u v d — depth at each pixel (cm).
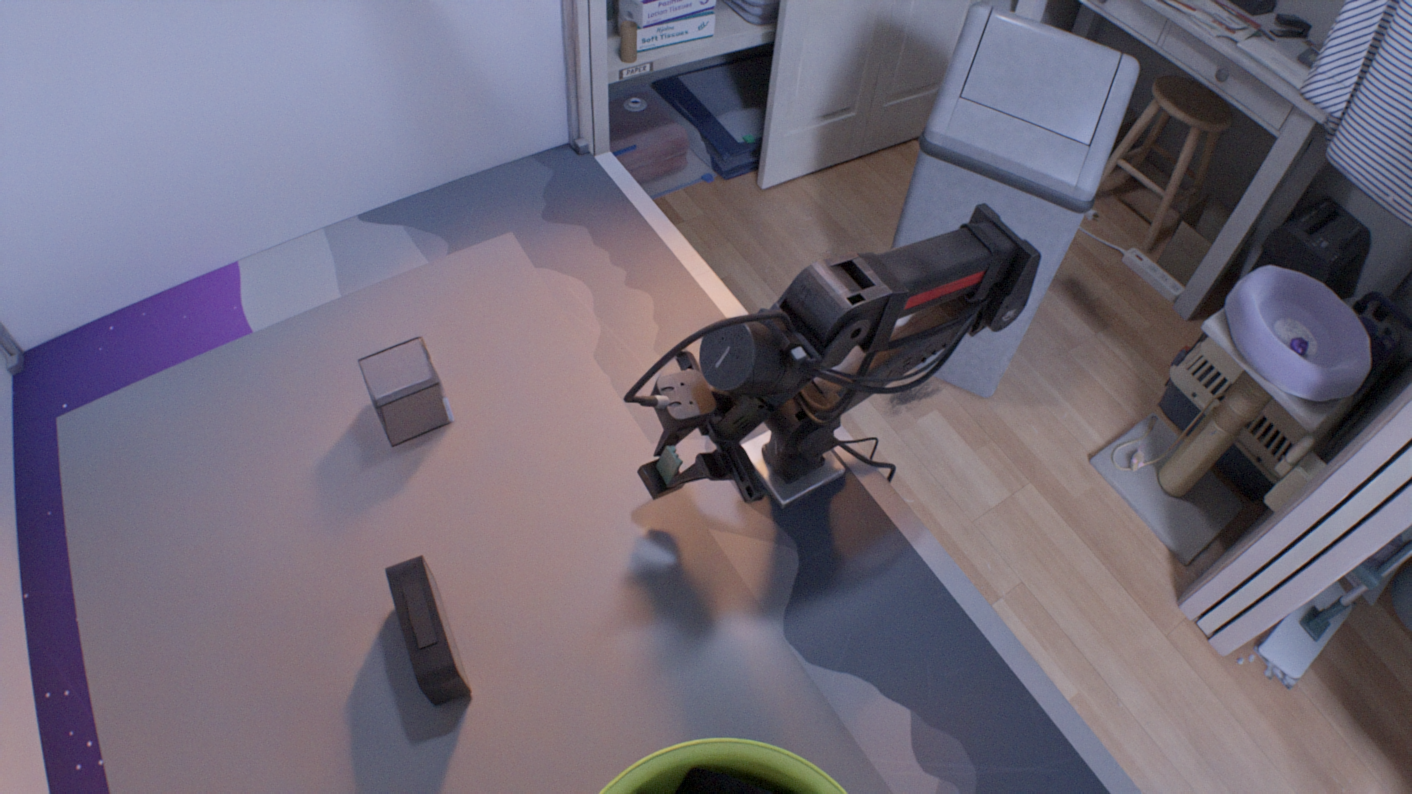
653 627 78.7
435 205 115.3
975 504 173.6
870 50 215.0
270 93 92.3
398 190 114.4
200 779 64.0
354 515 83.2
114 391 90.1
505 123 117.3
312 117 98.2
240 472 84.9
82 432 85.6
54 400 88.2
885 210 233.7
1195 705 146.4
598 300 105.8
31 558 74.9
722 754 57.5
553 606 79.2
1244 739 141.8
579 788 68.3
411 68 101.9
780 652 78.1
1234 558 143.1
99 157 83.4
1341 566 121.1
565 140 126.1
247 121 92.9
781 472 88.8
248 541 79.8
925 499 173.6
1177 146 240.3
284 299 101.8
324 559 79.6
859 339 71.2
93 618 71.8
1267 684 149.4
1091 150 140.0
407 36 98.3
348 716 69.9
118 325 96.7
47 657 68.6
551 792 67.8
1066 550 167.8
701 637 78.5
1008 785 71.0
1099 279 223.7
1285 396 131.1
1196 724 143.9
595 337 101.8
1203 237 212.6
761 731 73.0
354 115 101.7
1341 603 147.2
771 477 89.5
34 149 77.4
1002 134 144.2
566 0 105.9
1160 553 168.5
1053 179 142.9
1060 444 185.6
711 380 68.8
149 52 79.3
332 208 109.7
